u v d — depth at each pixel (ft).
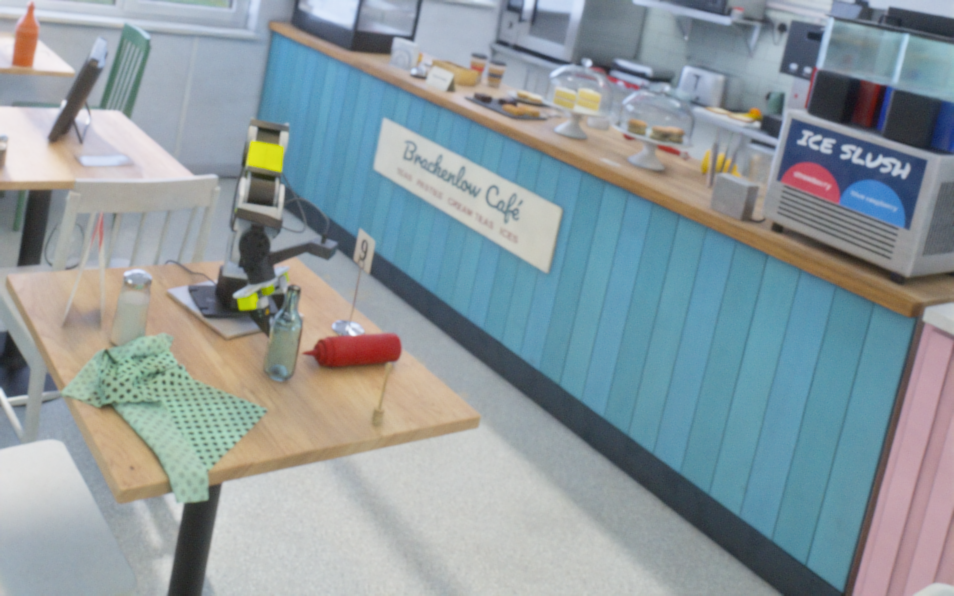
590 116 11.138
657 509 9.085
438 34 18.895
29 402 7.110
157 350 5.482
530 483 9.114
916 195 7.725
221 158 16.692
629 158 10.682
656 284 9.554
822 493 7.974
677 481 9.110
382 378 5.717
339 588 7.224
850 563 7.735
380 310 12.435
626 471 9.607
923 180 7.694
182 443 4.664
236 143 16.802
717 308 8.960
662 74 17.164
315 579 7.271
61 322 5.653
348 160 14.364
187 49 15.916
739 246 8.835
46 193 9.143
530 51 19.614
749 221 8.994
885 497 7.429
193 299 6.210
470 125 12.141
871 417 7.708
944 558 7.046
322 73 15.228
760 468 8.449
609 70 18.932
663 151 11.625
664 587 7.960
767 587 8.221
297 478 8.494
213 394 5.170
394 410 5.373
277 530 7.748
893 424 7.659
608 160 10.489
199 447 4.663
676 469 9.154
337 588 7.219
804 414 8.176
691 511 8.954
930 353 7.240
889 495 7.382
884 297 7.614
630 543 8.473
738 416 8.674
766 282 8.577
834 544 7.851
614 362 9.889
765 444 8.433
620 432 9.718
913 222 7.725
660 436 9.339
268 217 5.386
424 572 7.582
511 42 19.278
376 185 13.701
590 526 8.612
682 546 8.575
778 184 8.729
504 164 11.546
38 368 7.095
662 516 8.985
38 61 12.478
